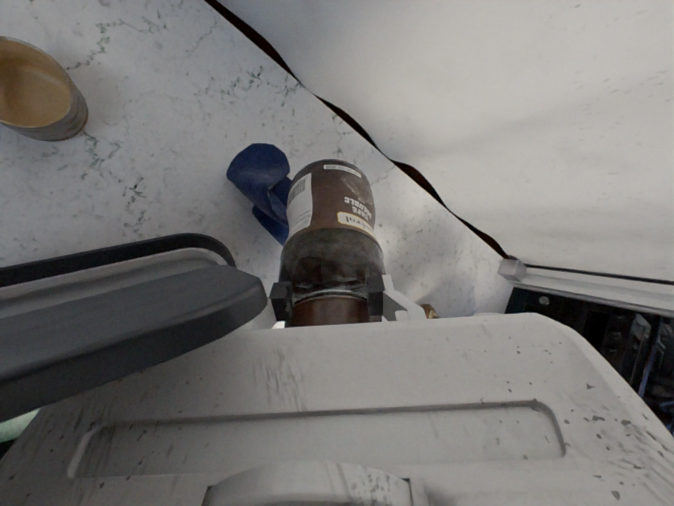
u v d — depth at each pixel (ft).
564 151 1.038
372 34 0.866
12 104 0.798
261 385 0.323
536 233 1.656
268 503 0.199
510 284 2.167
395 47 0.891
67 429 0.297
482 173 1.361
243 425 0.294
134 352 0.167
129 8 0.920
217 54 1.056
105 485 0.250
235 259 1.149
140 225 0.983
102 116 0.909
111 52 0.907
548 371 0.309
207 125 1.059
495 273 2.057
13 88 0.797
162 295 0.288
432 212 1.685
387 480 0.221
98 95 0.900
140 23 0.937
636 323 3.801
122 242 0.962
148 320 0.187
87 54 0.879
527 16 0.686
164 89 0.984
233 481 0.220
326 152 1.310
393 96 1.119
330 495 0.199
